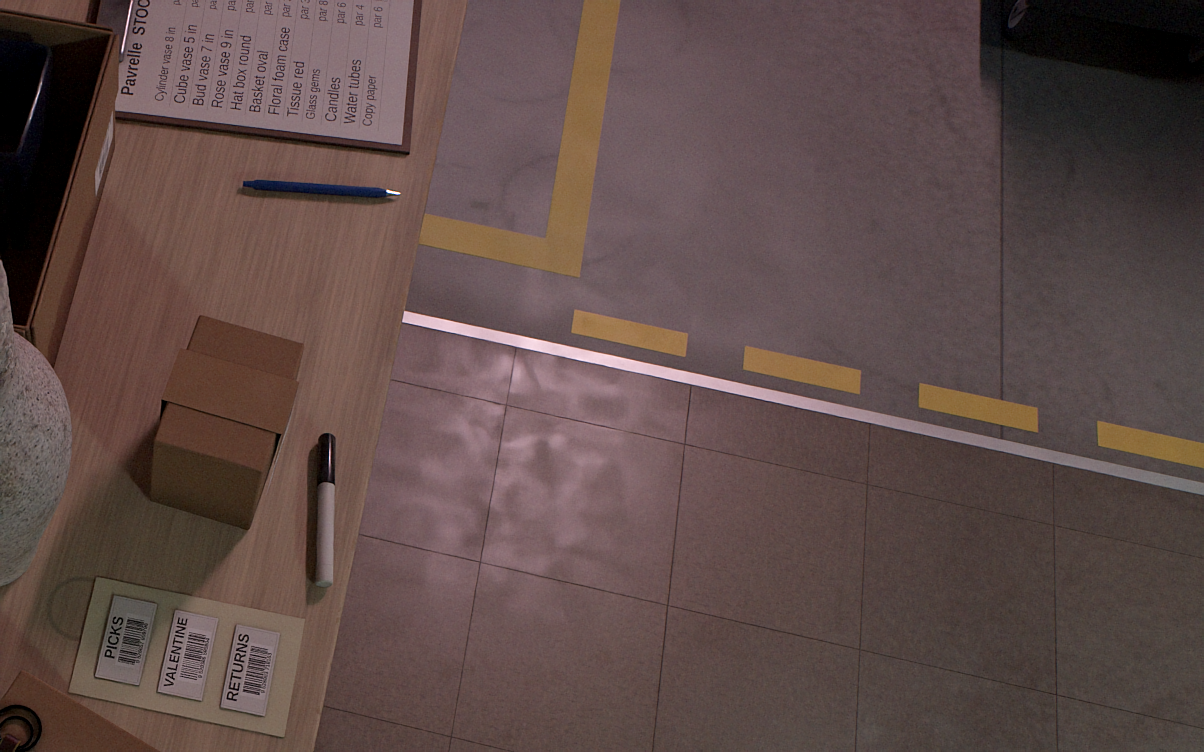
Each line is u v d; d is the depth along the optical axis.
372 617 1.926
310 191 1.096
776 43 2.351
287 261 1.075
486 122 2.276
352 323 1.053
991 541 1.984
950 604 1.944
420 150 1.119
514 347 2.104
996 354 2.109
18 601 0.959
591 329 2.118
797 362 2.099
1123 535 1.990
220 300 1.060
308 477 1.000
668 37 2.354
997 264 2.176
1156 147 2.272
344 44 1.157
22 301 1.053
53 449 0.814
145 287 1.064
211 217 1.091
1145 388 2.089
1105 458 2.040
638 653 1.910
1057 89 2.319
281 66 1.147
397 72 1.146
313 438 1.013
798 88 2.313
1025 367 2.101
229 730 0.924
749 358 2.101
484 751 1.851
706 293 2.147
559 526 1.985
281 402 0.909
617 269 2.163
